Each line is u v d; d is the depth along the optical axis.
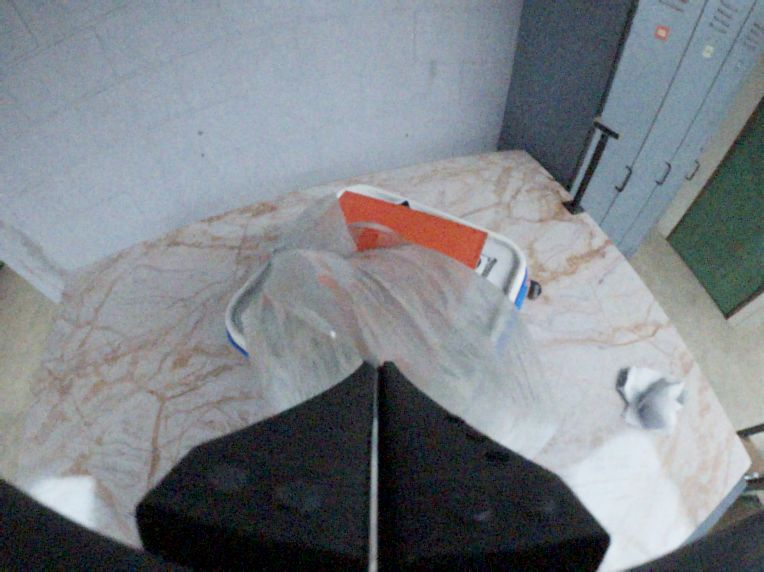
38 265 0.916
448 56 0.968
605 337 0.654
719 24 0.513
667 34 0.541
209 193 1.101
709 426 0.488
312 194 0.961
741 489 0.385
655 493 0.428
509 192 0.961
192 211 1.129
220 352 0.644
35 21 0.375
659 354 0.615
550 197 0.952
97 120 0.675
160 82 0.699
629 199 1.189
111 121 0.705
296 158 1.135
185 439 0.519
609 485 0.457
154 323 0.684
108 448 0.478
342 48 0.849
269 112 0.947
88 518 0.375
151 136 0.819
